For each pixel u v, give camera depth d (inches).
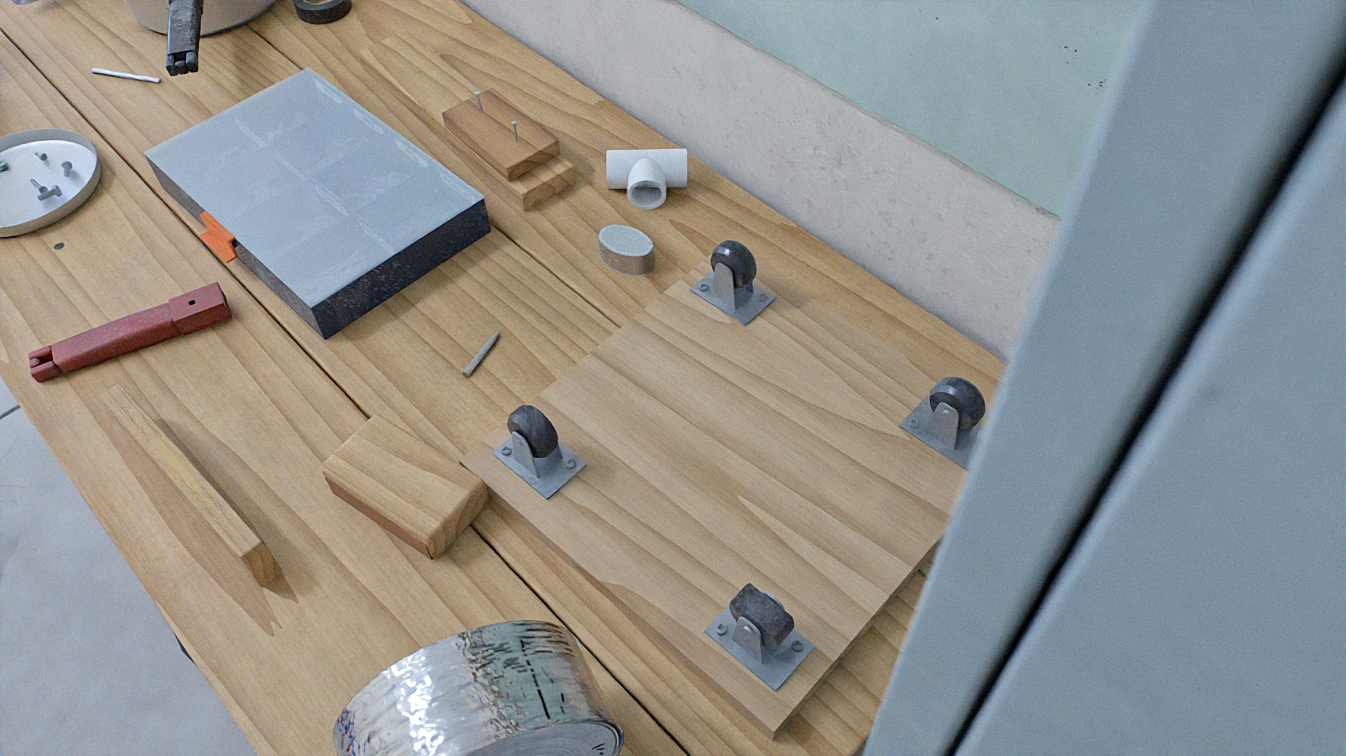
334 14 45.19
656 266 35.55
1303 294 4.08
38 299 35.39
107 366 33.42
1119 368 5.03
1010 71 25.96
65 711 62.72
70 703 63.03
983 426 30.14
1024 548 6.48
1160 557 5.58
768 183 37.49
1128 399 5.12
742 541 27.99
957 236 31.74
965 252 31.87
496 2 44.88
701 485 29.14
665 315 33.19
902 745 9.77
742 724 25.60
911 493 28.79
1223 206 4.12
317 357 33.43
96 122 41.45
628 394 31.23
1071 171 26.29
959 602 7.46
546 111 41.09
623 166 37.00
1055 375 5.39
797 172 35.86
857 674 26.31
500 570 28.44
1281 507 4.77
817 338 32.41
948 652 8.02
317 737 25.69
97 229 37.51
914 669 8.64
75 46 44.83
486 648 21.16
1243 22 3.66
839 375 31.46
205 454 31.15
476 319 34.25
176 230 37.36
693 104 38.20
